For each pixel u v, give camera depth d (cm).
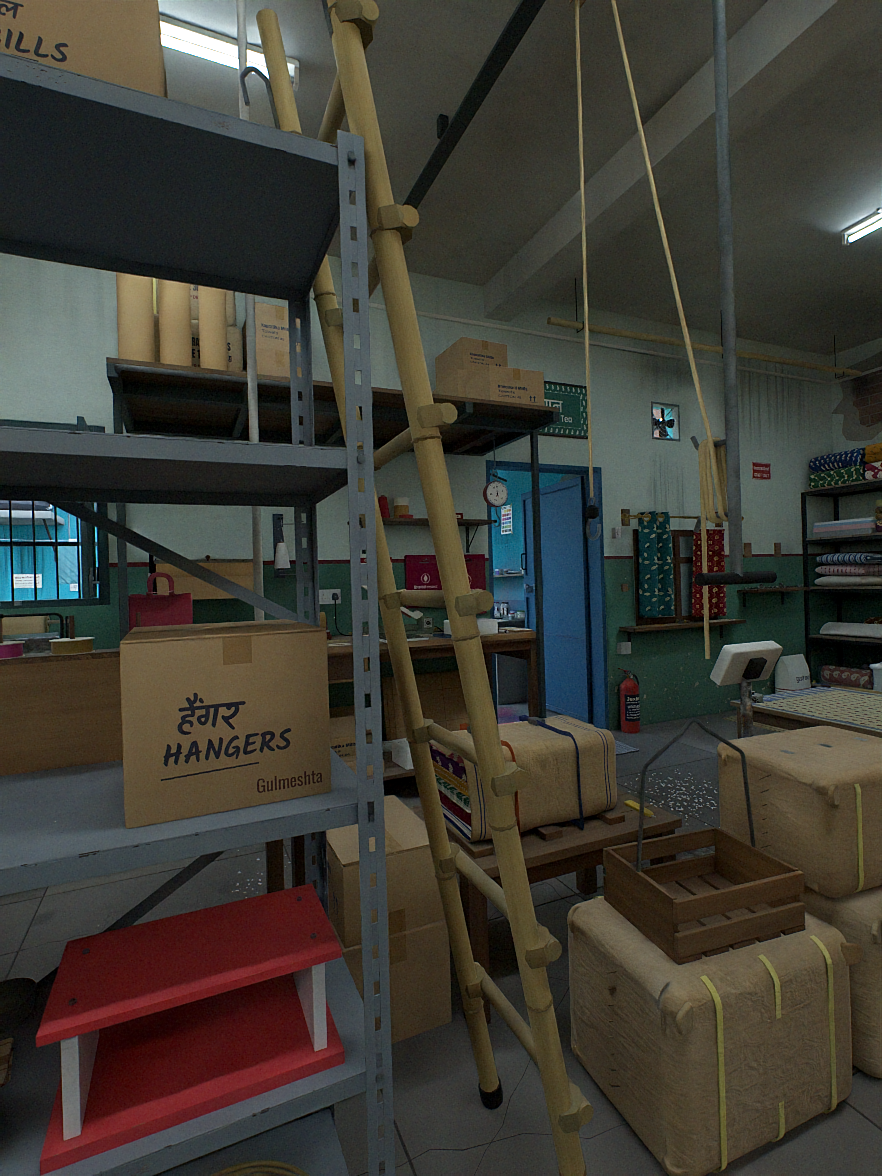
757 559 506.8
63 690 104.5
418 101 244.5
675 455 469.9
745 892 122.5
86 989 74.7
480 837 159.7
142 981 75.9
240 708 79.3
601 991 128.1
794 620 525.3
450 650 318.3
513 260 363.3
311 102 243.3
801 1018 118.7
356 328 80.5
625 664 446.2
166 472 91.1
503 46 204.1
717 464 130.9
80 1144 68.7
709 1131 110.0
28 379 293.8
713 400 487.9
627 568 448.3
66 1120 69.3
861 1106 126.3
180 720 76.2
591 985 131.6
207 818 76.4
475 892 151.6
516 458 409.3
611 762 178.9
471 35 215.6
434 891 153.6
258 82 232.9
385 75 231.5
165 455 70.9
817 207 324.2
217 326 255.4
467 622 89.0
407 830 161.9
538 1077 136.1
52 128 75.3
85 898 221.7
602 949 128.0
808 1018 119.5
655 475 461.0
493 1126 124.2
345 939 143.4
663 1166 111.7
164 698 75.4
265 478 98.8
